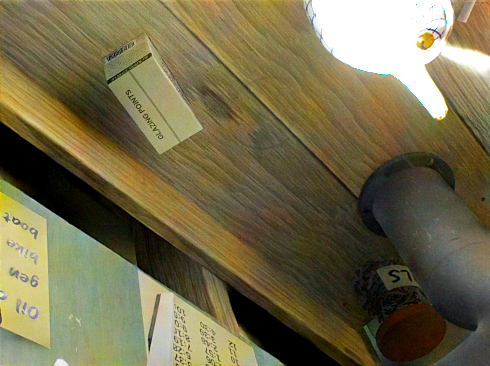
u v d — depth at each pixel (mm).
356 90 699
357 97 704
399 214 724
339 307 888
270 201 756
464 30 688
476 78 727
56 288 417
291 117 699
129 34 605
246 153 710
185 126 605
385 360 1002
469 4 660
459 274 627
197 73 643
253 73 659
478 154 791
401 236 713
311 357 1041
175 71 637
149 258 755
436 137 761
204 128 680
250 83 664
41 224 453
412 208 713
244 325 908
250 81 663
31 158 741
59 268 435
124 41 608
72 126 603
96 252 491
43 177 733
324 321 830
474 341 584
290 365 945
